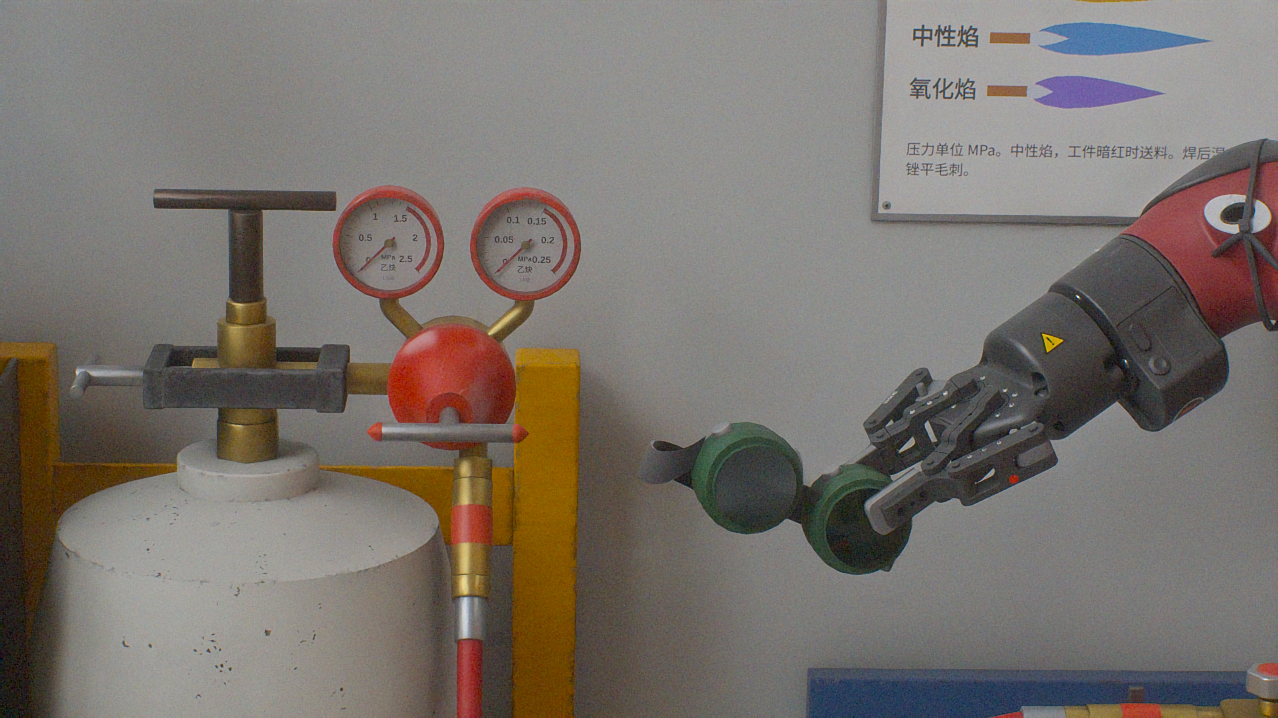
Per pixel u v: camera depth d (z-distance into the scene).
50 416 1.844
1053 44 1.861
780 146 1.876
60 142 1.859
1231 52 1.866
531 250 1.684
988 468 1.718
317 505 1.683
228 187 1.870
